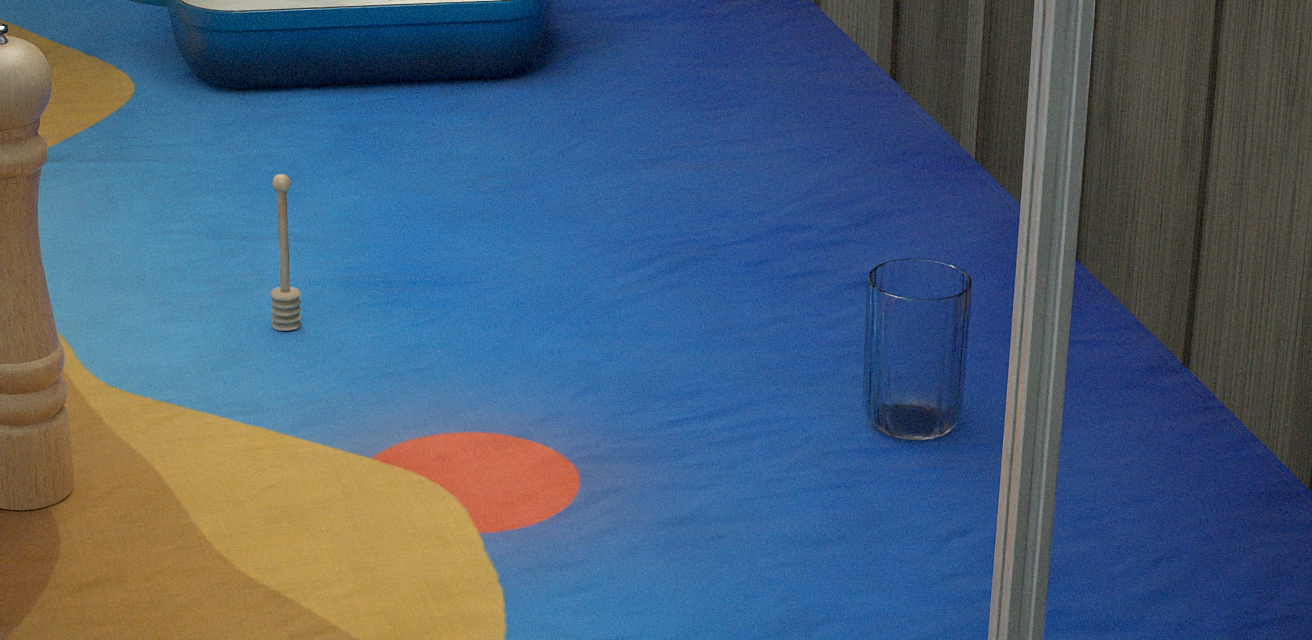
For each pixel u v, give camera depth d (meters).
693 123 2.568
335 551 1.909
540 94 2.619
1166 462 2.043
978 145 3.345
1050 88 1.371
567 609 1.854
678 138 2.537
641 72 2.672
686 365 2.157
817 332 2.211
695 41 2.745
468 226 2.365
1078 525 1.963
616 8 2.819
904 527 1.956
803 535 1.943
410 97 2.606
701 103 2.609
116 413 2.069
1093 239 3.093
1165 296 2.946
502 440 2.049
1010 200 2.438
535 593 1.870
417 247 2.327
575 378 2.135
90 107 2.570
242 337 2.180
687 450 2.043
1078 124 1.382
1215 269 2.839
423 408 2.088
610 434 2.061
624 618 1.846
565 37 2.746
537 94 2.619
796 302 2.256
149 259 2.296
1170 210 2.918
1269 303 2.742
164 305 2.224
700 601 1.867
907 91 3.543
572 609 1.854
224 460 2.013
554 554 1.914
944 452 2.049
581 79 2.653
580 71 2.671
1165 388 2.143
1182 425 2.092
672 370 2.150
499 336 2.192
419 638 1.819
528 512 1.961
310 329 2.194
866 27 3.649
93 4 2.801
